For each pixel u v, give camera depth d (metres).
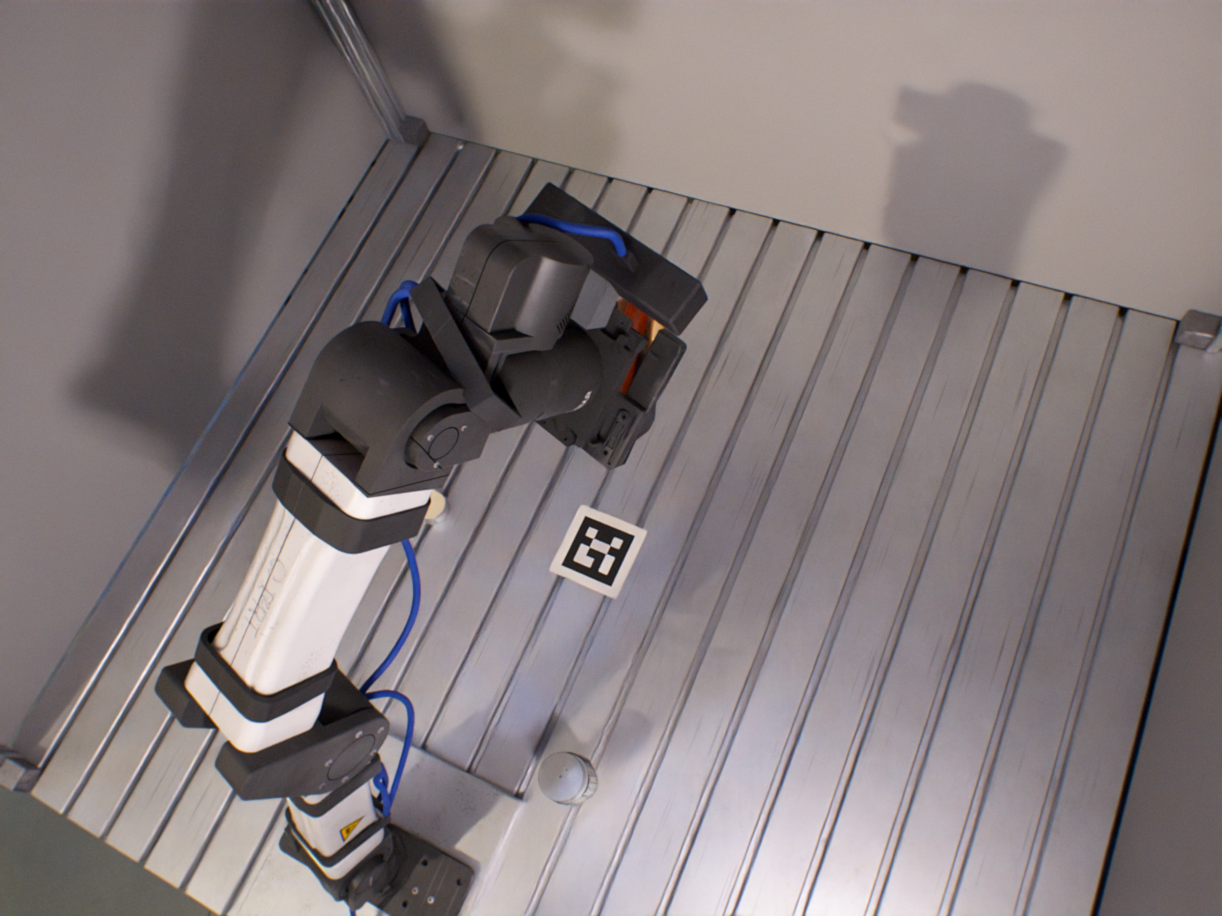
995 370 0.985
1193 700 0.739
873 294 1.048
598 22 0.941
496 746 0.925
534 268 0.457
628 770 0.892
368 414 0.434
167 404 1.074
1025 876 0.807
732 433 1.022
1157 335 0.967
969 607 0.905
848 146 0.947
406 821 0.896
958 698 0.863
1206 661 0.741
